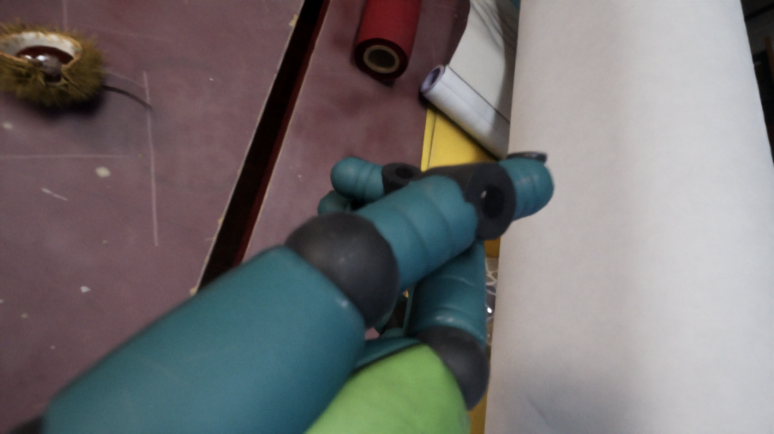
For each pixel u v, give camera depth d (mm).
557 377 295
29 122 281
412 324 85
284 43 419
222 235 1077
